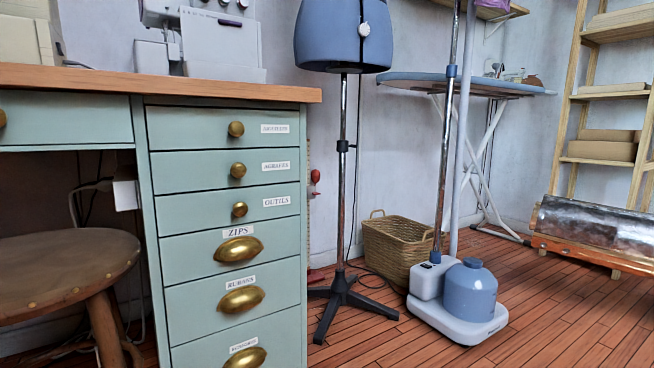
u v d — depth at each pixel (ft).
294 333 2.400
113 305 2.129
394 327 3.418
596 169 5.383
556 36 5.686
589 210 3.452
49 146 1.421
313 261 4.712
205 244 1.903
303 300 2.408
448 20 5.475
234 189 1.943
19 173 2.788
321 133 4.448
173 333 1.891
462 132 3.621
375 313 3.655
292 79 4.062
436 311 3.367
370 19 2.902
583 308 3.801
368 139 4.946
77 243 1.741
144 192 1.686
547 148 5.985
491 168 6.960
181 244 1.826
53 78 1.316
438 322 3.250
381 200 5.342
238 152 1.916
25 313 1.262
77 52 2.860
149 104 1.676
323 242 4.811
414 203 5.831
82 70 1.363
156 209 1.721
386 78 3.833
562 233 3.555
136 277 3.457
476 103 6.349
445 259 3.822
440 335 3.282
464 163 5.330
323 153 4.526
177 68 2.280
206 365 2.046
